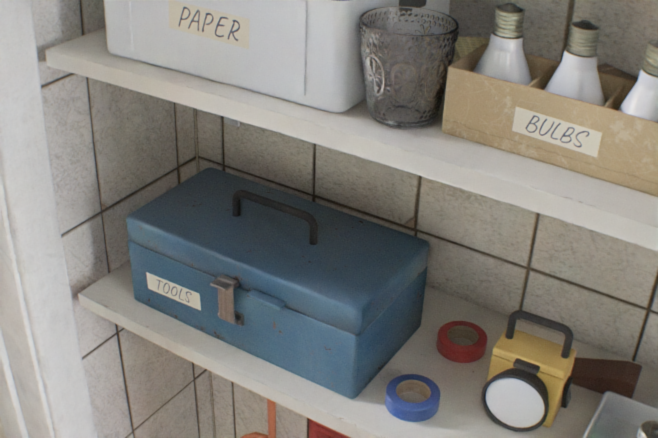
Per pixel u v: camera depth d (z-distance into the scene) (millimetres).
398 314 949
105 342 1191
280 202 963
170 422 1402
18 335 1049
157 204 1025
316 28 720
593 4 826
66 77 973
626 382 902
